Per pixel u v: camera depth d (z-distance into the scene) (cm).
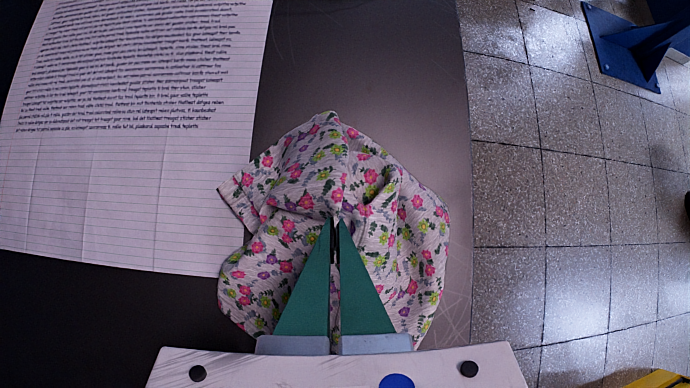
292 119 28.1
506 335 112.0
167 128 26.7
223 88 27.7
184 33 28.1
